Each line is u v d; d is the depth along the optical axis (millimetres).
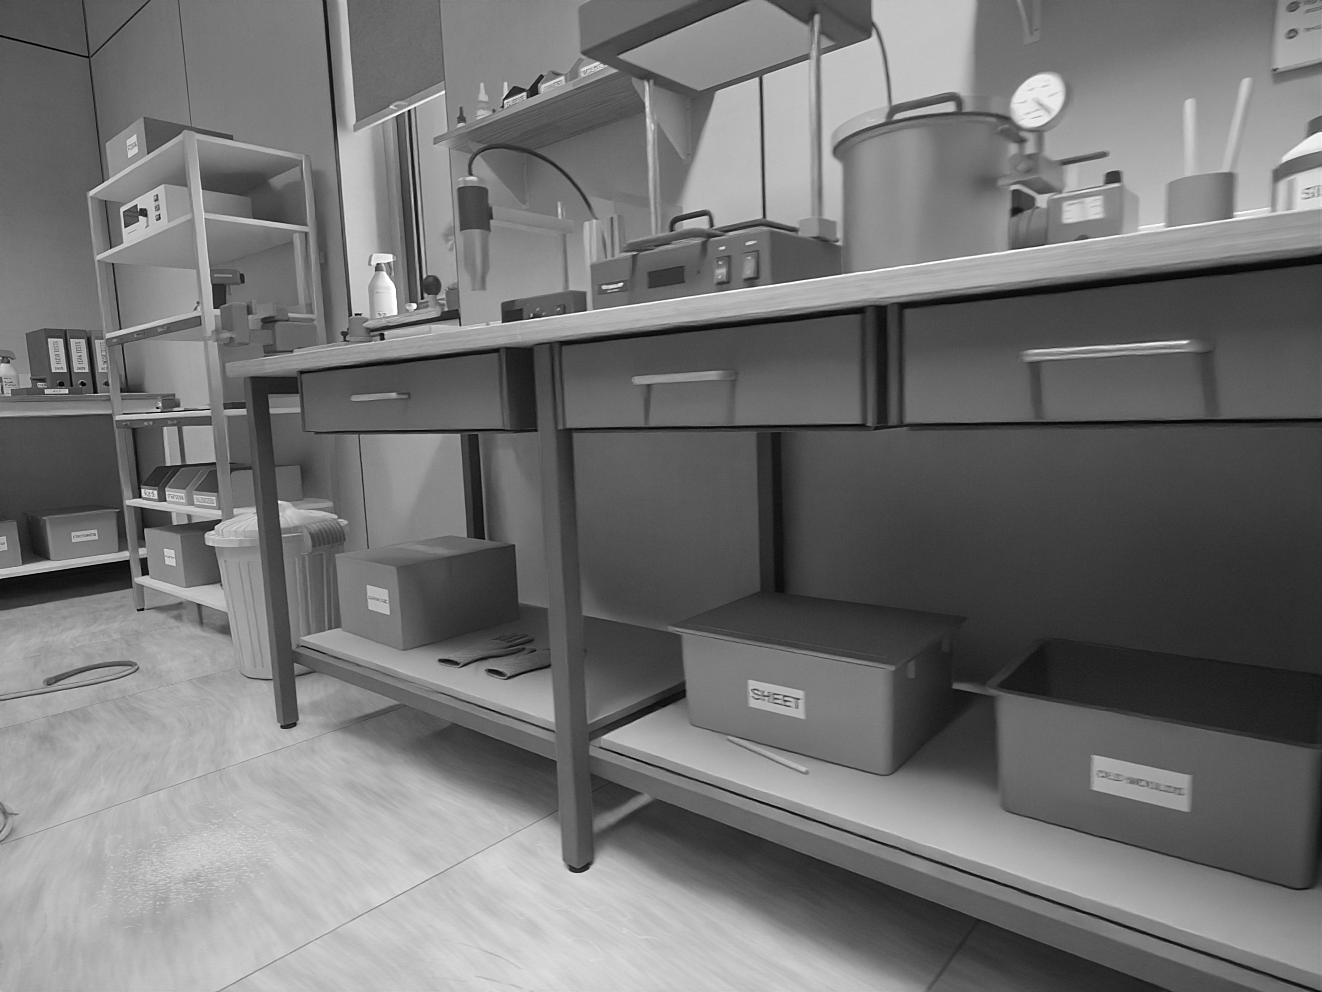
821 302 914
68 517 3762
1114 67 1308
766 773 1226
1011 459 1480
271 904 1318
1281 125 1183
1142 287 739
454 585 2017
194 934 1249
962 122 976
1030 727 1046
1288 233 645
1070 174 1366
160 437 4181
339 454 3032
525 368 1357
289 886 1366
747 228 1240
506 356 1327
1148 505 1348
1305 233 639
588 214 2083
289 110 2980
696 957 1153
